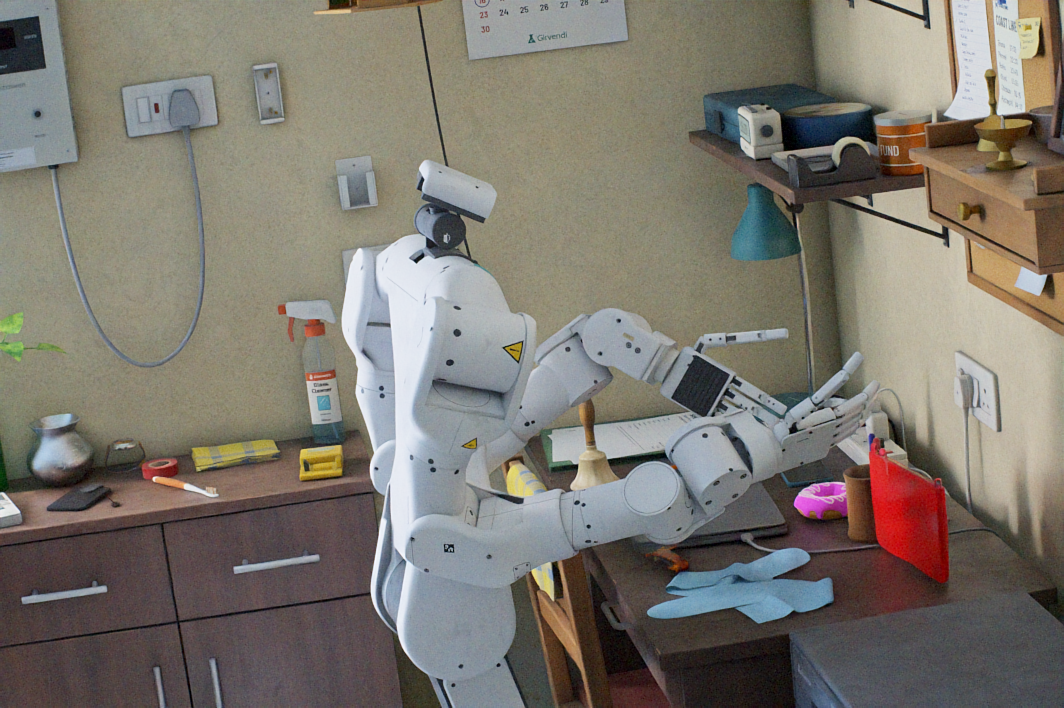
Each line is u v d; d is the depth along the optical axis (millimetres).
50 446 4197
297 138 4265
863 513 3587
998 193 2716
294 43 4229
